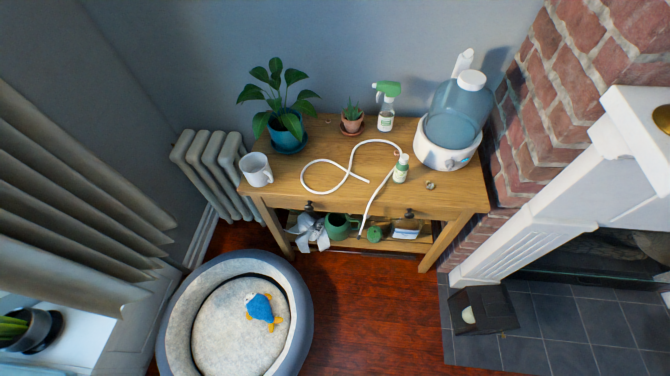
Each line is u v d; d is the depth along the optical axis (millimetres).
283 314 1328
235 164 1241
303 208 1003
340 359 1277
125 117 1034
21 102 608
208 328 1285
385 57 890
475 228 1033
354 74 954
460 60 778
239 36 882
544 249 943
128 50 966
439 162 876
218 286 1464
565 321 1335
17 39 704
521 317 1351
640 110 452
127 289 917
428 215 947
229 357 1221
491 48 832
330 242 1381
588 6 563
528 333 1312
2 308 1030
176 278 1397
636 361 1240
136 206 990
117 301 966
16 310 957
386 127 983
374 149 972
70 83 836
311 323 1239
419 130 881
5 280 662
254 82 1025
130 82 1045
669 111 432
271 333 1272
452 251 1269
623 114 465
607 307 1364
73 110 849
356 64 921
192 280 1301
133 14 857
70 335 1021
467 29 794
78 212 779
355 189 883
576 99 574
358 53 888
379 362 1266
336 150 975
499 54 845
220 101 1120
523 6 732
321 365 1267
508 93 861
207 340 1258
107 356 1031
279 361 1128
